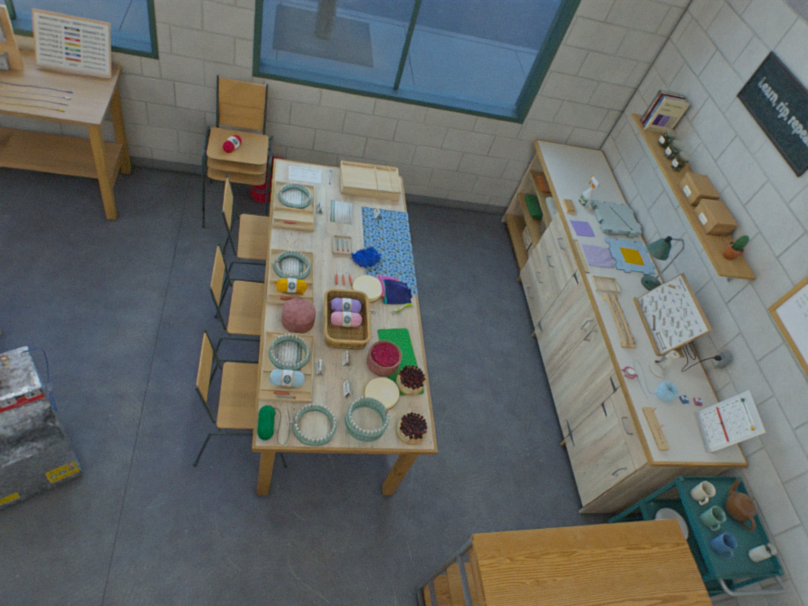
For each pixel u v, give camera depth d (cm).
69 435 319.1
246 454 337.6
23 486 284.3
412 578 318.9
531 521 357.0
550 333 418.8
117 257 398.3
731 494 300.5
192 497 315.6
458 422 386.8
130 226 417.4
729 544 283.3
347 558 316.6
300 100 421.0
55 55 365.0
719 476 308.4
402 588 314.4
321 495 334.0
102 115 355.2
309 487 335.1
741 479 310.8
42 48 362.1
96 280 383.1
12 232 389.3
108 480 310.1
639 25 398.1
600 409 351.5
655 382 333.3
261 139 415.4
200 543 302.8
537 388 421.1
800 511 283.2
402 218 383.4
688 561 257.9
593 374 361.7
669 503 335.3
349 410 273.1
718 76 358.4
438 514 344.7
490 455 377.8
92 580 280.9
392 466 355.9
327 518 327.0
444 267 472.8
